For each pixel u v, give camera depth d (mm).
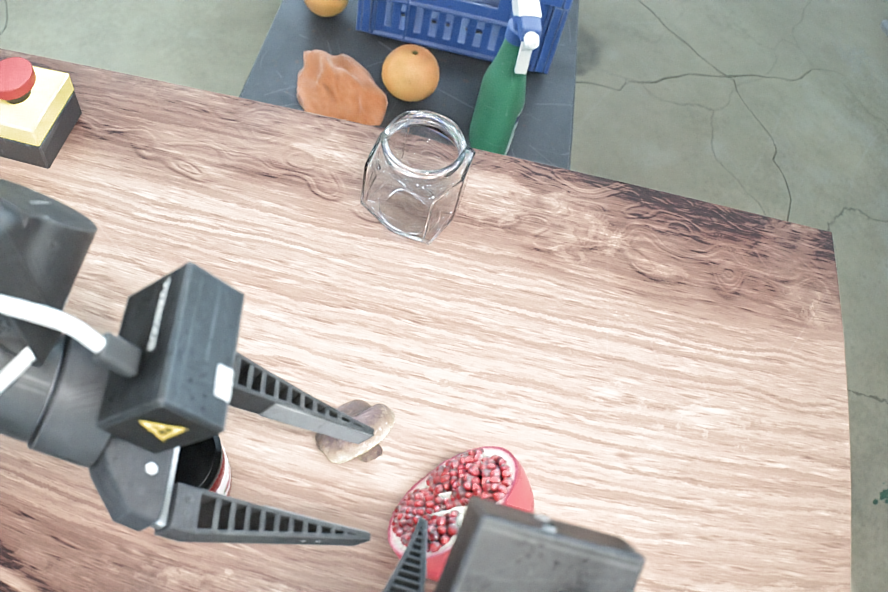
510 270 586
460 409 518
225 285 318
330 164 647
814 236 602
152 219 612
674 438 499
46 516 467
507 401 521
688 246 598
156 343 291
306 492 483
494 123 953
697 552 448
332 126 672
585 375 532
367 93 1055
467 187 633
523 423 511
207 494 340
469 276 583
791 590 424
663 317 559
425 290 575
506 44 890
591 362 538
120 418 280
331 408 410
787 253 592
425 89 1047
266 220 613
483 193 630
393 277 582
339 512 475
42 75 635
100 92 695
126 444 329
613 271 584
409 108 1085
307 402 409
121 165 645
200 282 308
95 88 698
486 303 568
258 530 343
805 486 469
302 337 552
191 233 605
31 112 610
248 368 397
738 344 542
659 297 570
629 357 539
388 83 1056
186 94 694
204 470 415
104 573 446
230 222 611
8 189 326
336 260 591
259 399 392
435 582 446
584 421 510
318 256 593
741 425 502
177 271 312
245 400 394
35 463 489
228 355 300
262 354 543
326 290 575
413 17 1119
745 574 435
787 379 522
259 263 589
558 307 566
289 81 1114
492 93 935
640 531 460
